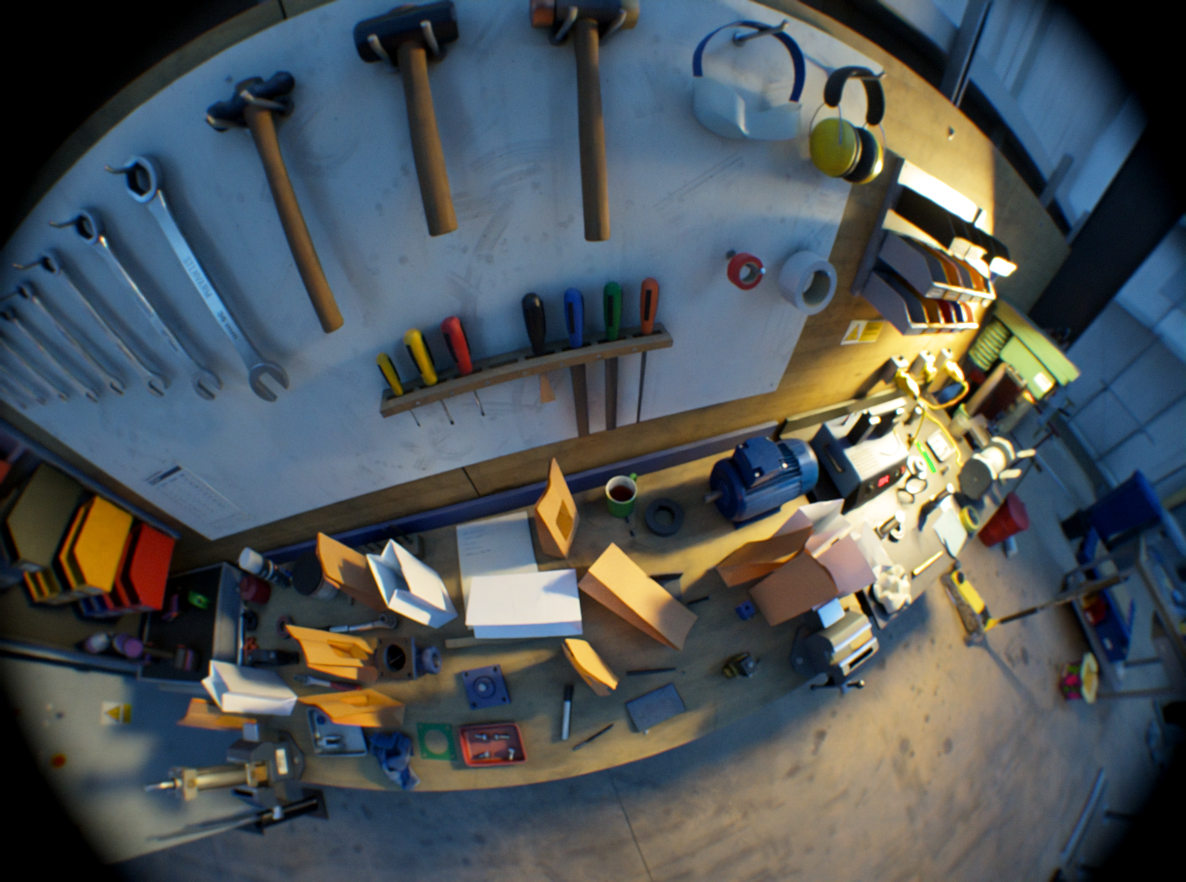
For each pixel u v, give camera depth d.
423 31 0.118
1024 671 1.001
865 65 0.202
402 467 0.681
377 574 0.622
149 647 0.350
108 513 0.296
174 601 0.551
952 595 1.479
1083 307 0.706
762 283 0.567
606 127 0.296
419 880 0.704
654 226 0.435
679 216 0.428
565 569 0.880
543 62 0.208
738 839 0.902
